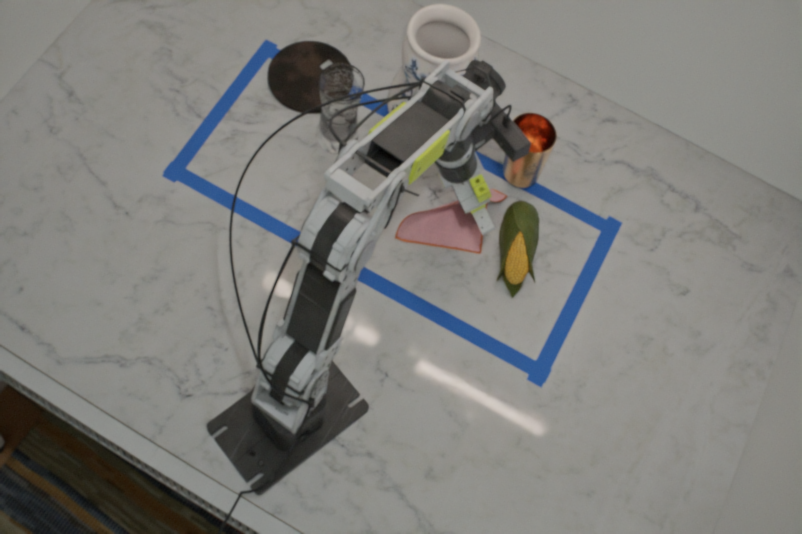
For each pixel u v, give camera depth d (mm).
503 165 1822
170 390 1597
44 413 2389
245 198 1769
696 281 1780
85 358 1606
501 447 1606
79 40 1894
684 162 1897
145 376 1603
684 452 1630
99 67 1869
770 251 1825
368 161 1289
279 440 1529
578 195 1839
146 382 1599
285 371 1434
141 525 2292
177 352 1627
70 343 1615
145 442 1557
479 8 1941
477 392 1645
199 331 1648
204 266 1702
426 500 1556
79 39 1895
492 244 1774
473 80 1508
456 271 1743
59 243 1695
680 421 1655
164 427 1568
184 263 1701
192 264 1701
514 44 1964
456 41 1759
